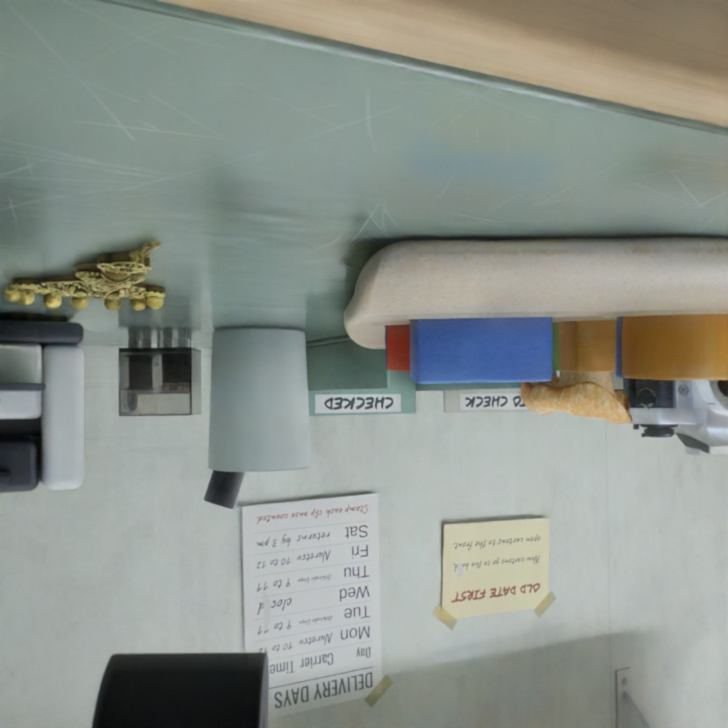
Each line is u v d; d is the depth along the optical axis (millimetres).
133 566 667
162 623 677
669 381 488
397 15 95
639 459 942
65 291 290
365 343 399
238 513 711
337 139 138
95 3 90
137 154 145
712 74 119
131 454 669
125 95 117
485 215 196
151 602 673
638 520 938
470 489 828
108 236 217
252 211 190
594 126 132
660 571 953
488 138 138
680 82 117
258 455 478
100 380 659
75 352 411
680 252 221
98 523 655
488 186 169
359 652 762
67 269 271
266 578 719
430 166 154
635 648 931
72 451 409
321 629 744
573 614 888
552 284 225
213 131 133
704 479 993
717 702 993
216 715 83
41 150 142
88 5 90
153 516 676
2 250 236
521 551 855
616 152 147
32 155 145
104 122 128
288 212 191
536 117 128
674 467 969
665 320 262
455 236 221
